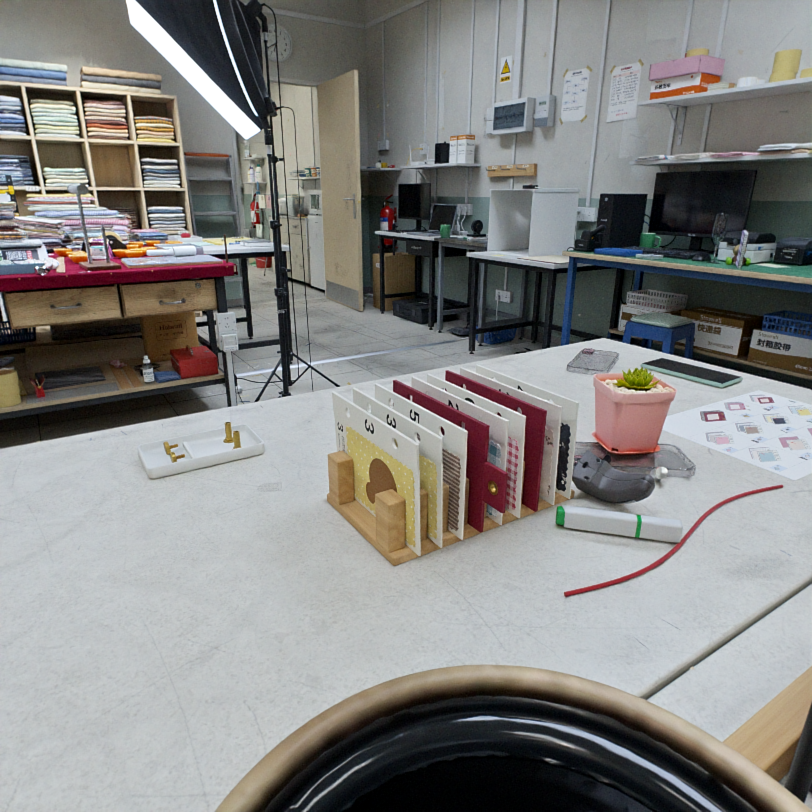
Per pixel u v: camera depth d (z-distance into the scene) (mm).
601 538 562
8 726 361
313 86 5593
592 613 462
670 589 490
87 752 345
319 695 385
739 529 579
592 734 136
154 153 4983
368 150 6026
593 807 184
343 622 450
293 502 624
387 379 1038
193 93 5023
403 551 523
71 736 355
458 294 5189
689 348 3024
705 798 122
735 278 2476
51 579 498
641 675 402
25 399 2518
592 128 3705
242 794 111
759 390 990
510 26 4122
